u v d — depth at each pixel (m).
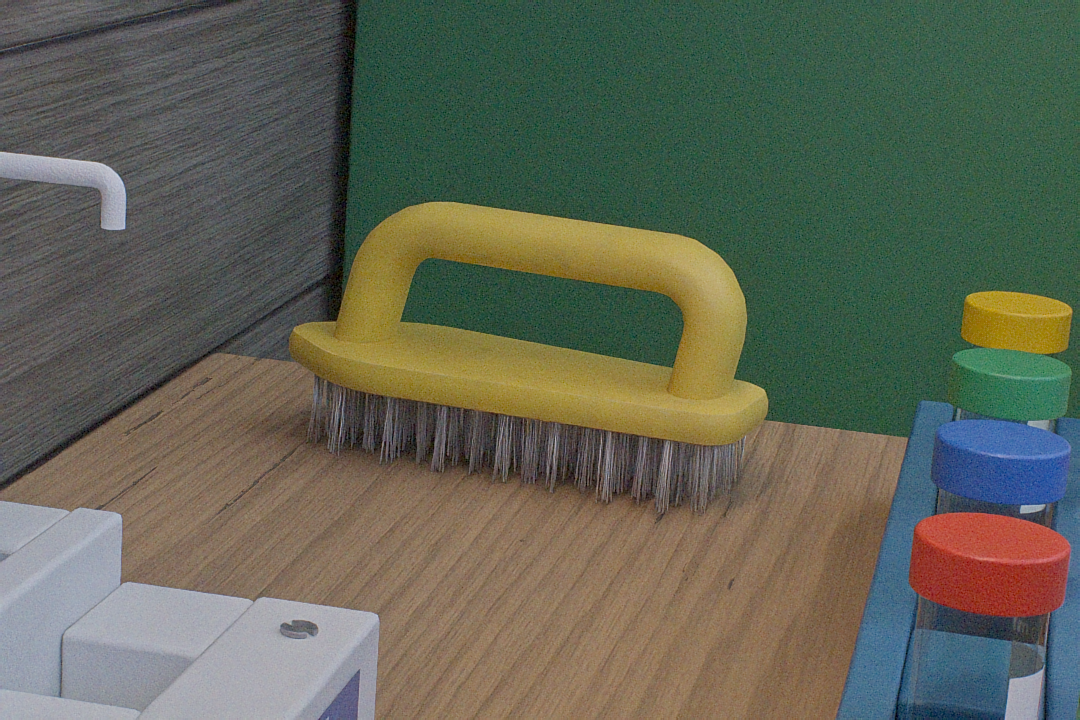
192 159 0.891
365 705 0.530
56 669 0.513
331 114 1.060
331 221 1.080
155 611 0.527
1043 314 0.711
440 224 0.771
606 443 0.756
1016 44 0.992
